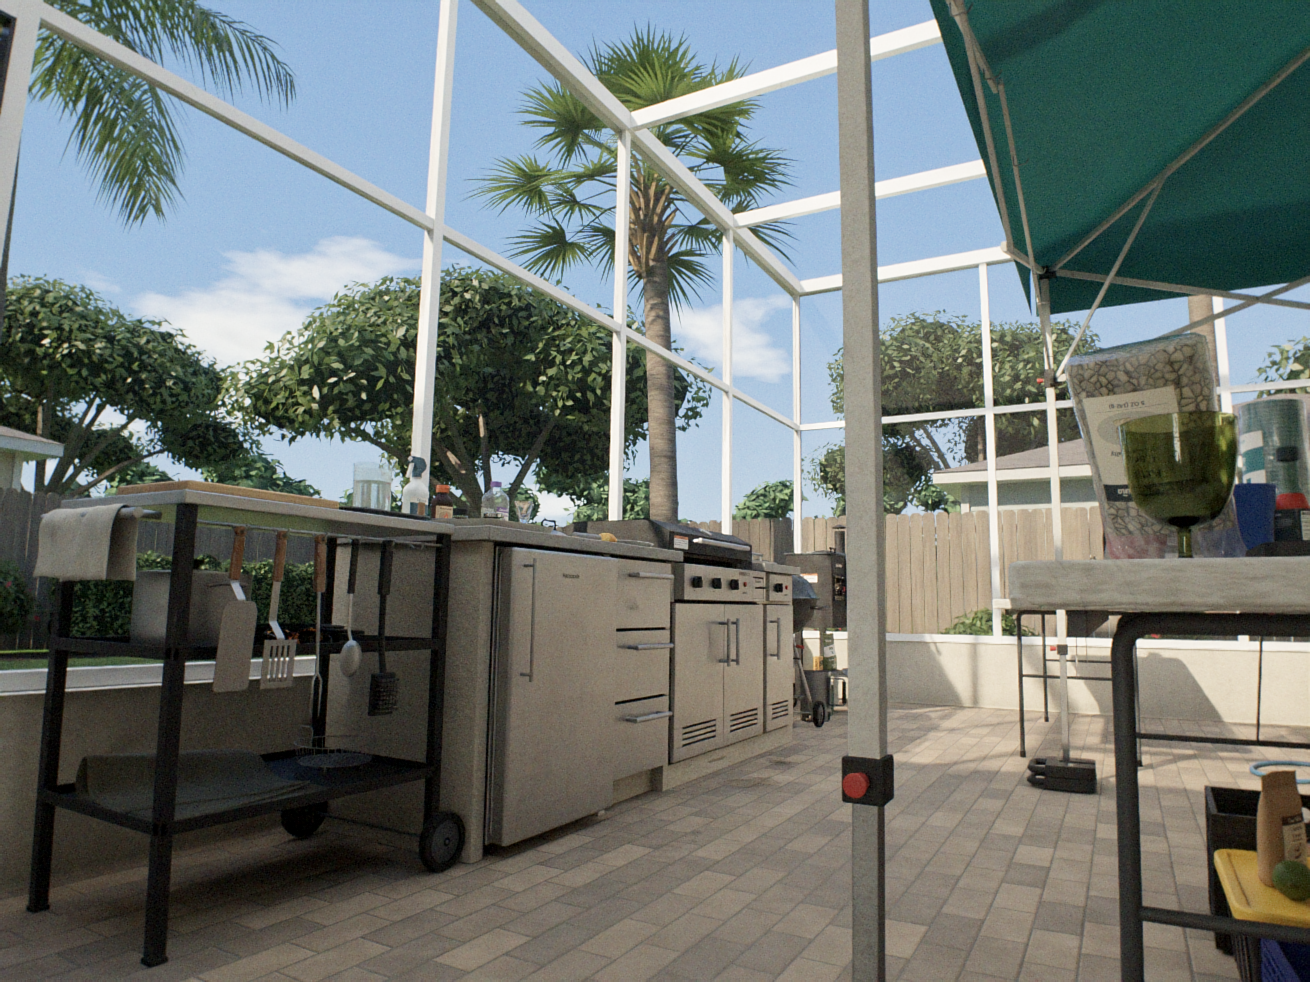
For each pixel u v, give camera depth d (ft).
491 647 7.591
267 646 5.615
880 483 2.639
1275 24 7.457
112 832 6.761
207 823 5.309
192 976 4.836
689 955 5.368
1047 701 16.836
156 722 7.148
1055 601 2.444
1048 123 8.312
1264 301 10.159
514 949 5.407
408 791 7.614
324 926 5.689
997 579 19.552
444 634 7.304
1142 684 17.736
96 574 5.203
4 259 25.379
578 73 13.634
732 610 12.047
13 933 5.303
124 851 6.835
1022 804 9.646
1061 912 6.158
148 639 5.721
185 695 7.393
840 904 6.338
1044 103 7.995
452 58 11.069
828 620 17.463
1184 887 6.687
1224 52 7.681
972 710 18.644
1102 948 5.478
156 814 5.066
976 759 12.556
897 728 15.757
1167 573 2.308
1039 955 5.377
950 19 6.376
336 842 7.698
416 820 7.525
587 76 13.873
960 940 5.638
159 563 31.171
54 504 30.492
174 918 5.712
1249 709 16.717
